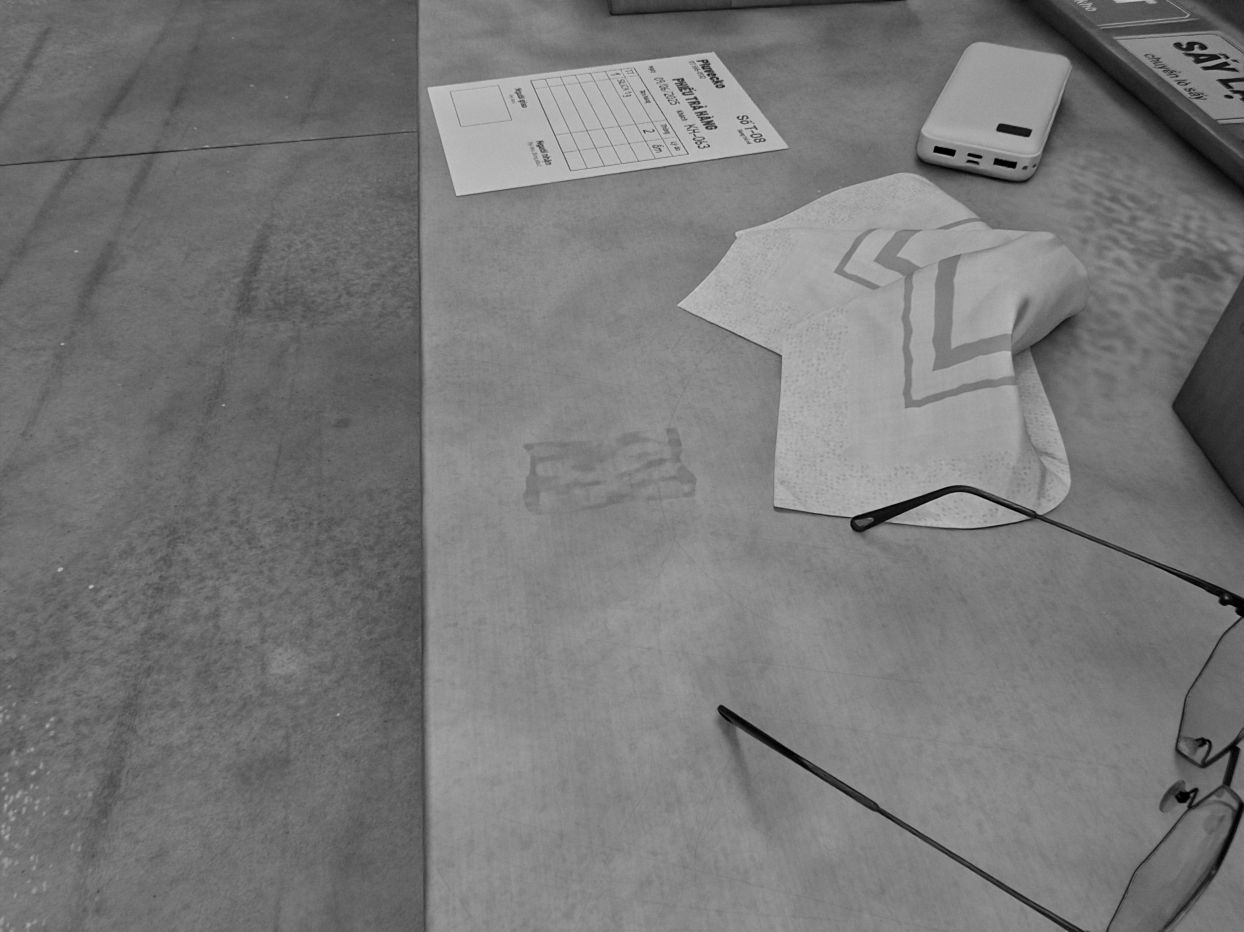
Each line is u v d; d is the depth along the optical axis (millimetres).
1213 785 306
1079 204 548
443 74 678
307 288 1944
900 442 404
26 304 1918
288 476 1578
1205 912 279
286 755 1233
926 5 754
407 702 1284
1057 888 285
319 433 1648
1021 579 364
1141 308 480
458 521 388
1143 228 530
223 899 1109
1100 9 731
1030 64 621
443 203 558
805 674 336
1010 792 306
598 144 602
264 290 1940
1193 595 358
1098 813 300
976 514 381
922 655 341
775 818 301
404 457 1605
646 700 330
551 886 287
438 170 584
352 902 1104
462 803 305
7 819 1179
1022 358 451
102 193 2215
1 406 1706
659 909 282
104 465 1600
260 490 1557
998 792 306
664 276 504
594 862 292
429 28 735
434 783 310
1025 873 288
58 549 1475
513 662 341
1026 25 725
